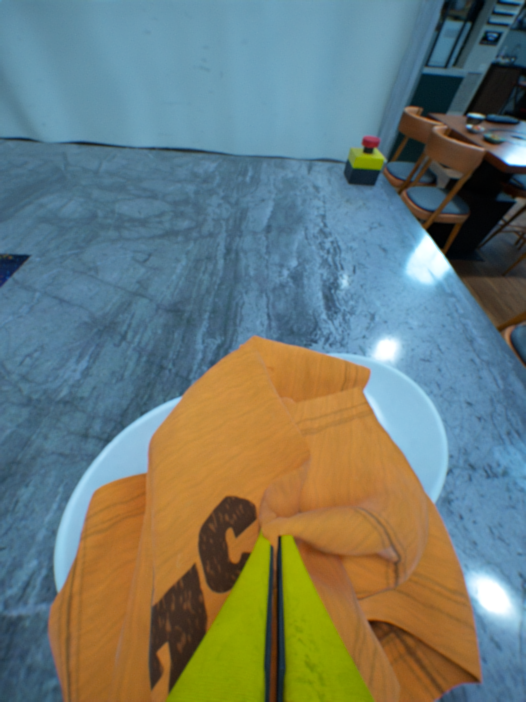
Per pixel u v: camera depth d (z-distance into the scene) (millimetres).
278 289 330
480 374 267
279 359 172
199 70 514
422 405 167
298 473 114
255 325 289
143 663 83
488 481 203
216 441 128
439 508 190
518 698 137
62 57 500
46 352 250
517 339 900
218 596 93
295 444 134
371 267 372
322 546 88
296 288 333
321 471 139
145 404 224
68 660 89
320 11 447
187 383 239
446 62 2392
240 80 517
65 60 503
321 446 148
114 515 119
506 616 156
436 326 306
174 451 119
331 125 598
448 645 96
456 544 177
